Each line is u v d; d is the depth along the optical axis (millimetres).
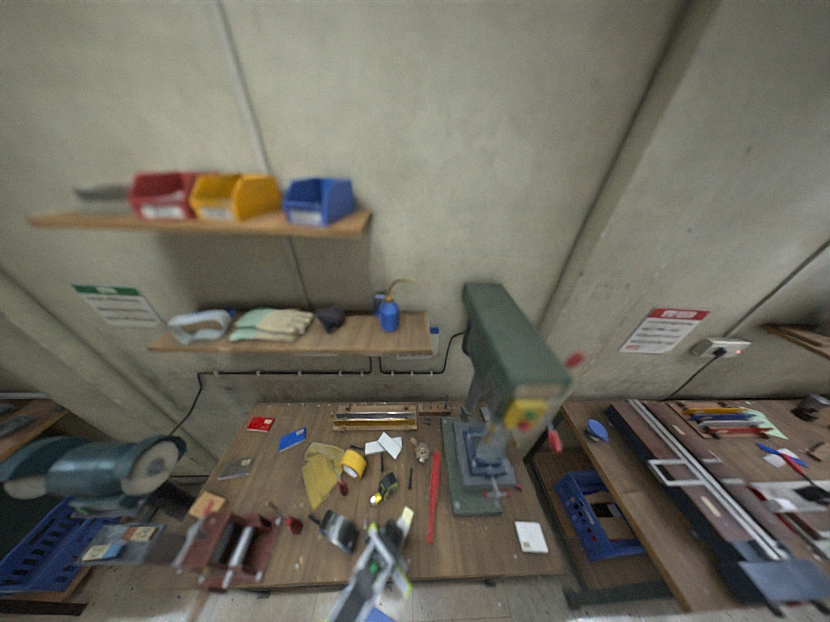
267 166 556
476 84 487
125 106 488
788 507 771
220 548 595
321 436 996
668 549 743
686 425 1110
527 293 808
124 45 438
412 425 1038
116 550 766
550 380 424
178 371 984
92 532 1137
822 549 747
